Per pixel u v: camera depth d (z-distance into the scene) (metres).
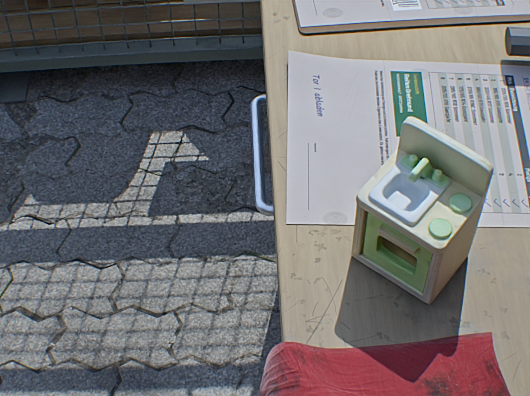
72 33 1.991
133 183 1.937
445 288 0.794
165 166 1.964
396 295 0.790
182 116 2.048
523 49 0.927
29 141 2.011
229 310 1.758
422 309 0.782
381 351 0.757
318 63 0.948
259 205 0.985
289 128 0.901
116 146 1.998
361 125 0.903
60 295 1.776
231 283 1.793
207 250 1.837
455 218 0.723
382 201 0.728
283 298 0.789
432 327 0.771
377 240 0.771
